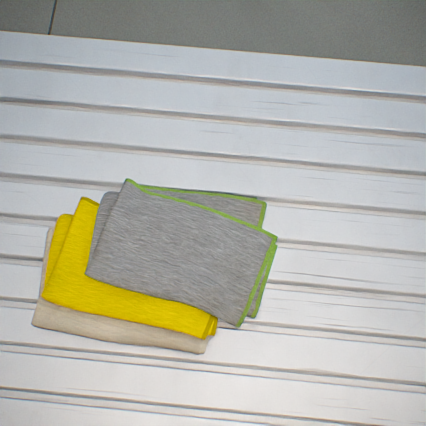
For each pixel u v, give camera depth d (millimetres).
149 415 916
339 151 1010
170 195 987
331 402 918
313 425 923
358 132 1030
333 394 921
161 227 960
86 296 935
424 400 918
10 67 1051
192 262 944
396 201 989
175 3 1940
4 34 1064
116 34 1917
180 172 1004
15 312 953
